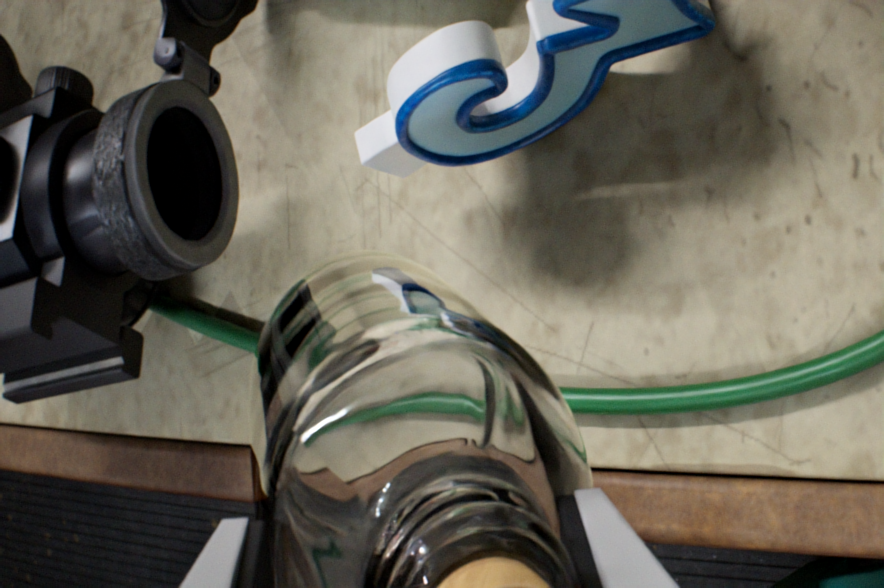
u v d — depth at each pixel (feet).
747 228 0.708
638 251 0.740
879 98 0.673
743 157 0.710
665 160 0.733
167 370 0.925
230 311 0.894
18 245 0.766
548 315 0.767
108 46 0.969
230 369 0.893
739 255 0.710
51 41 1.008
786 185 0.697
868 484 0.676
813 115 0.690
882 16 0.672
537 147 0.773
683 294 0.726
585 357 0.755
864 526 0.672
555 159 0.767
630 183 0.743
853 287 0.678
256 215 0.883
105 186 0.738
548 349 0.767
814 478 0.695
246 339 0.867
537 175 0.773
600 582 0.355
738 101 0.712
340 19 0.850
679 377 0.726
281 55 0.876
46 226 0.765
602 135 0.752
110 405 0.958
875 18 0.674
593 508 0.393
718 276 0.716
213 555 0.361
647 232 0.737
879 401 0.670
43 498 5.247
